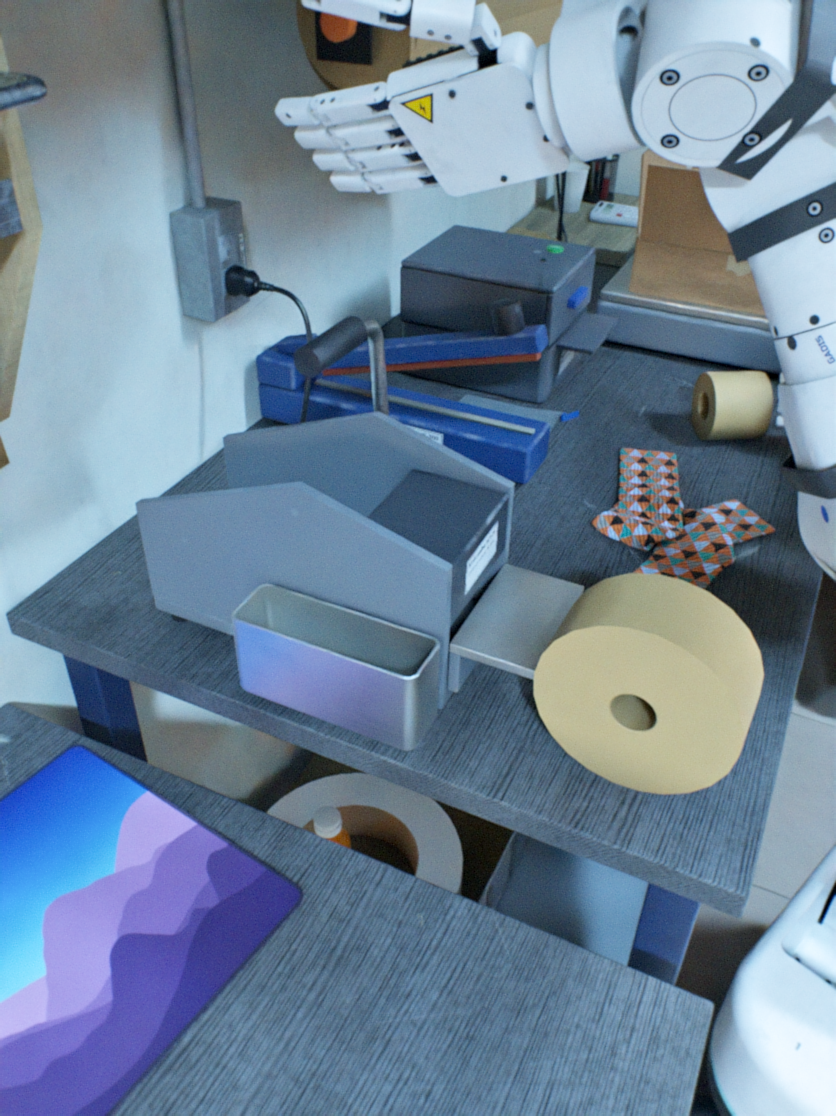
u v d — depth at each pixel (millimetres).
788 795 1936
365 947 788
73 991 749
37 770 929
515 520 1123
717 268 1404
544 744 839
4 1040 717
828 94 437
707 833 765
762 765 823
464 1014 743
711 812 782
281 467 974
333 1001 750
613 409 1355
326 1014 741
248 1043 722
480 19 474
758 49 422
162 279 1071
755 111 453
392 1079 703
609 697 756
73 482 1028
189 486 1172
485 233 1434
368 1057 715
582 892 1513
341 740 839
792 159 485
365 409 1217
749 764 824
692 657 697
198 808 900
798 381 526
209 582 900
